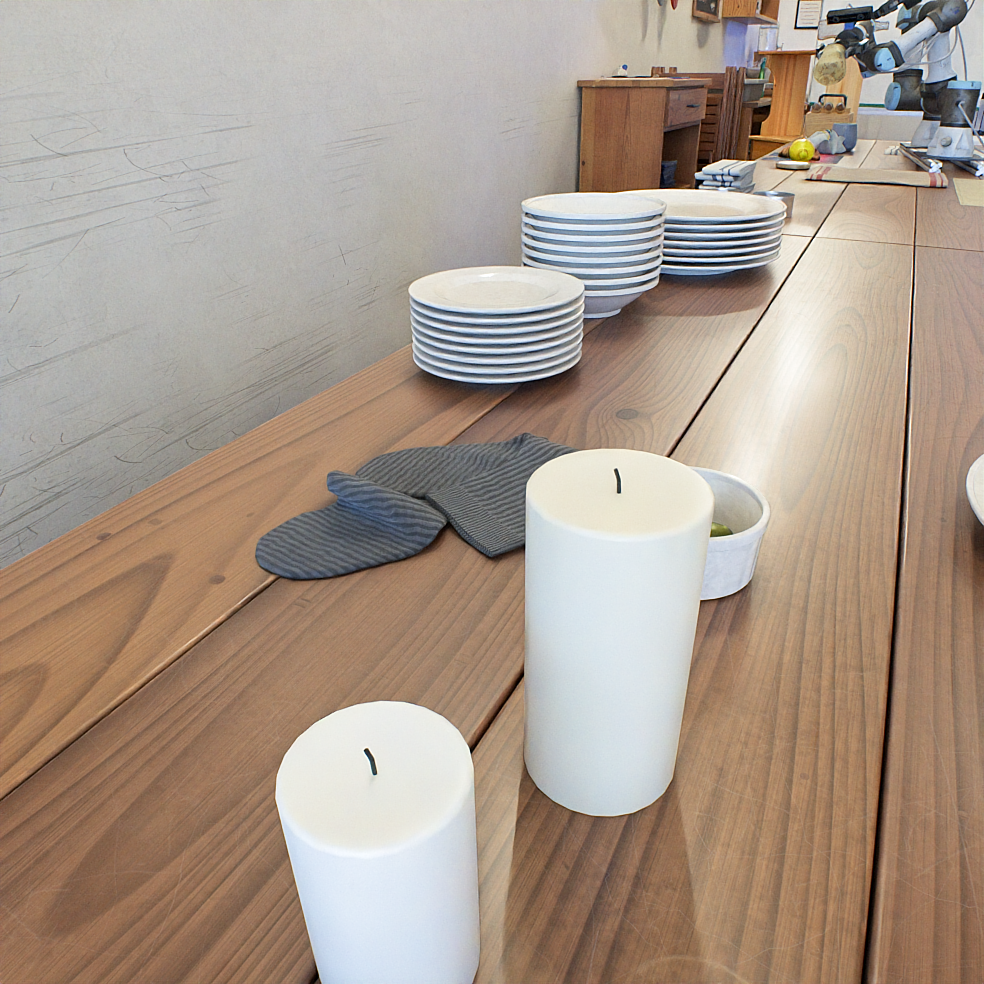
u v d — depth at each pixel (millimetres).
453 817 195
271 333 2076
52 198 1445
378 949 205
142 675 373
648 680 264
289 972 246
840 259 1155
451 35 2537
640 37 4178
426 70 2453
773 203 1101
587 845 286
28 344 1466
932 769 313
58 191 1453
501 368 673
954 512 494
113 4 1463
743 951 249
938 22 2087
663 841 287
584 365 751
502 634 396
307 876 198
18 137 1360
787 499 513
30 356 1475
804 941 251
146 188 1628
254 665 378
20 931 257
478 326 666
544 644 271
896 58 2125
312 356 2252
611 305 866
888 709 350
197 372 1870
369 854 185
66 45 1399
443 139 2631
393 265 2524
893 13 4413
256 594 434
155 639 397
